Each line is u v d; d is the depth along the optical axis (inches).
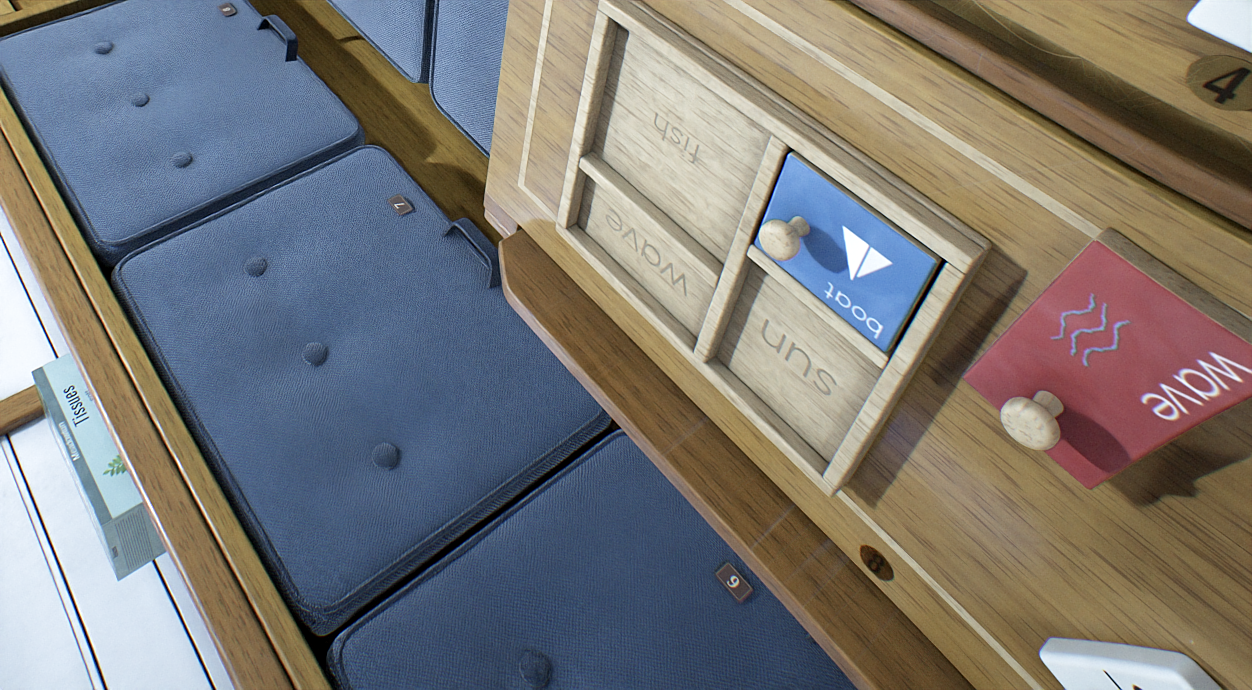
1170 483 13.21
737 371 19.32
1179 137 12.02
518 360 40.48
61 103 51.55
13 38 55.86
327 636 33.57
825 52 15.43
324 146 50.14
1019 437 13.33
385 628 32.07
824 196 15.52
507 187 24.89
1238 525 12.85
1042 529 14.95
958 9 13.88
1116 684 14.52
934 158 14.42
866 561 18.30
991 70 13.26
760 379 18.83
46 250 43.51
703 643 32.09
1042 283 13.60
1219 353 11.73
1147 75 11.66
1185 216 11.84
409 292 42.81
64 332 40.25
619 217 20.90
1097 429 13.20
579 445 38.37
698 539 34.90
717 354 19.67
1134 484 13.57
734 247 17.67
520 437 37.80
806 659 31.95
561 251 23.73
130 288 42.59
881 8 14.37
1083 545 14.52
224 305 41.94
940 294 14.32
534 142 23.16
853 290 15.63
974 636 16.80
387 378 39.49
